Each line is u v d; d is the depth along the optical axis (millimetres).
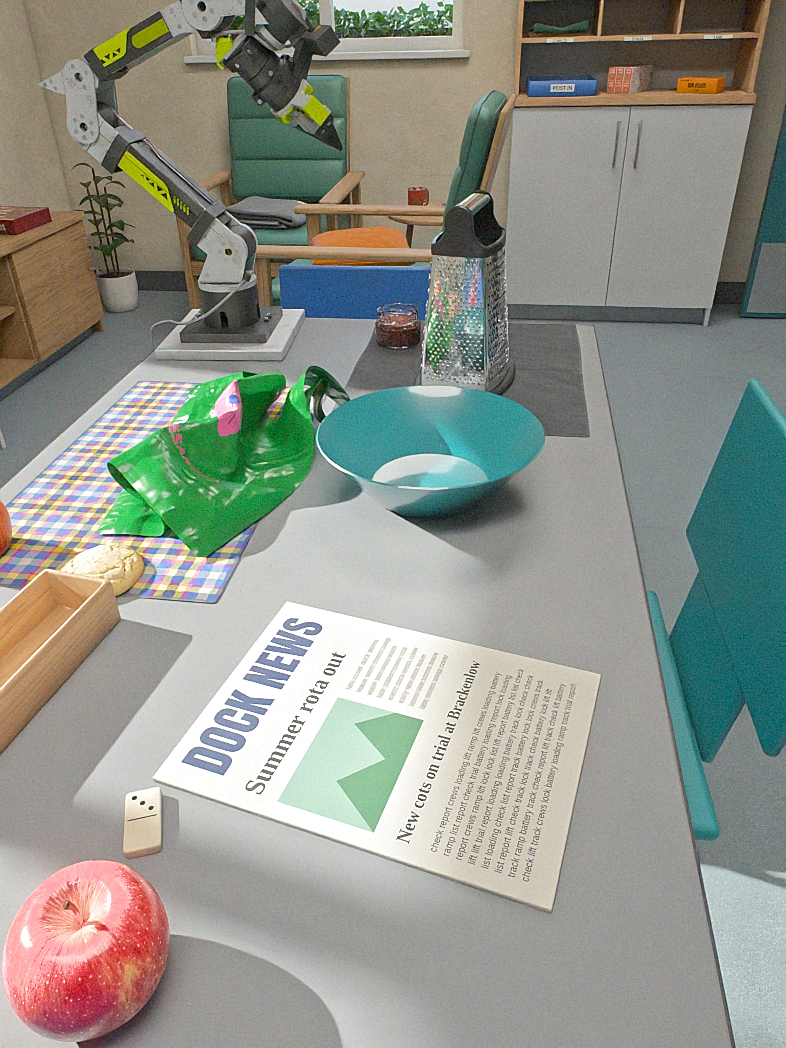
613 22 3141
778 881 1249
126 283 3707
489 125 2105
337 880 487
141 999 401
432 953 448
